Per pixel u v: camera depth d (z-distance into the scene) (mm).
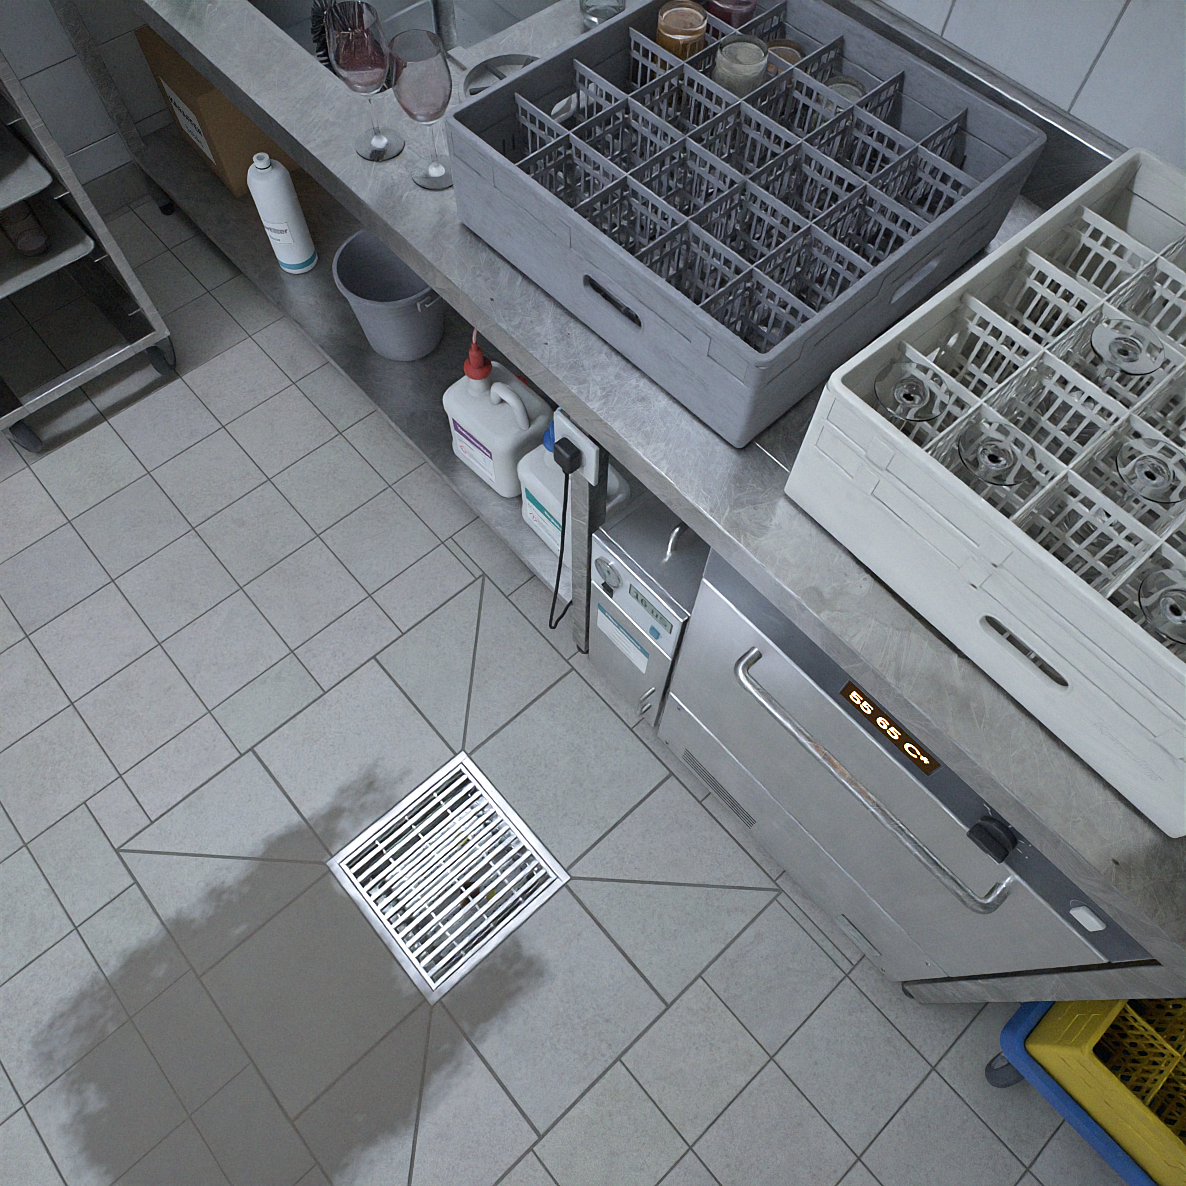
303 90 1230
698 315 867
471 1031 1523
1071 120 1075
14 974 1551
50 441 2045
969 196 946
